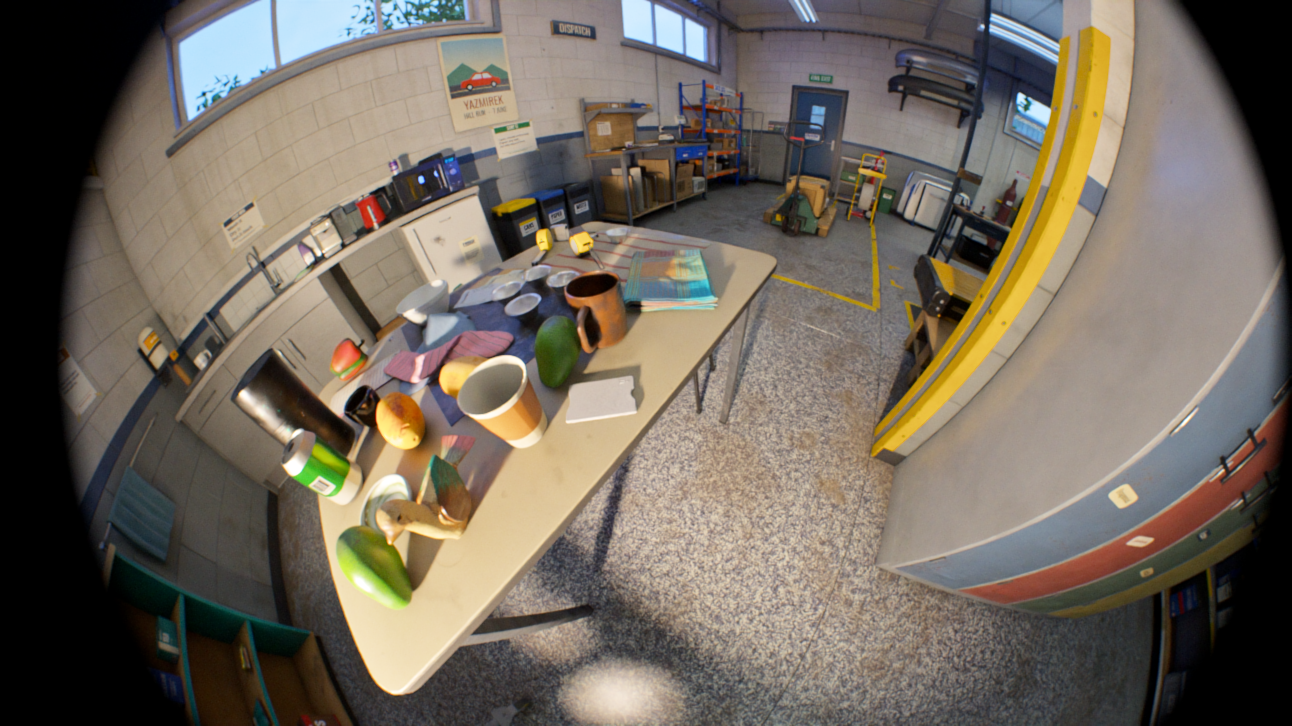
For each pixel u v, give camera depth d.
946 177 3.065
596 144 2.528
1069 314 0.236
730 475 0.957
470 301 0.544
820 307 1.722
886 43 2.185
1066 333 0.242
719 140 4.161
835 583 0.637
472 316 0.497
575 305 0.348
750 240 2.611
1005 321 0.407
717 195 4.217
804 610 0.591
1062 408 0.223
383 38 0.533
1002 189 2.441
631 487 0.937
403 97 0.939
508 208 1.809
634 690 0.445
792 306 1.734
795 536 0.771
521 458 0.276
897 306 1.732
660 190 3.231
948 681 0.258
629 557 0.755
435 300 0.462
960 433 0.561
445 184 1.276
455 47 0.979
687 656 0.525
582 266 0.624
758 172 5.144
